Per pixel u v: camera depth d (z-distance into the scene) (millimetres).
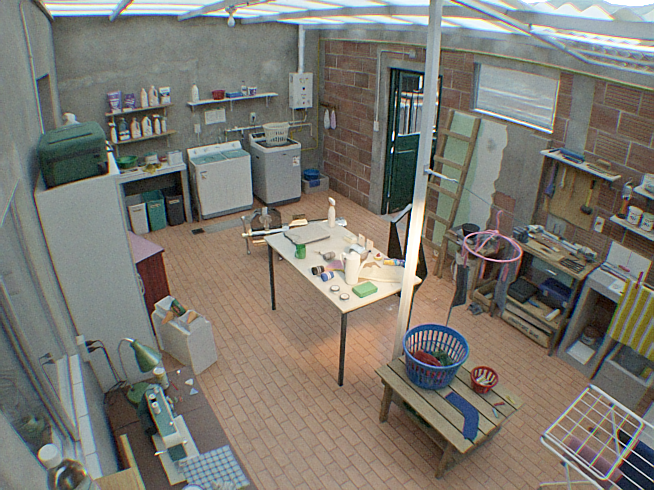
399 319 2719
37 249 1414
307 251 3336
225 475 1593
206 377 3087
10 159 1158
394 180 5612
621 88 2564
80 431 1305
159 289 3402
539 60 3123
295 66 5849
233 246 4947
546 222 3565
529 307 3457
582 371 3071
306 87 5927
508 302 3679
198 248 4886
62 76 4115
